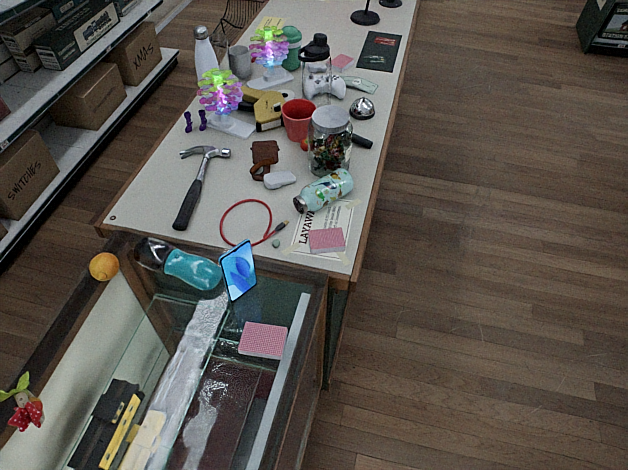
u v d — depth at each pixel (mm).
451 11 4062
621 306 2058
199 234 1110
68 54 2386
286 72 1583
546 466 1609
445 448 1652
